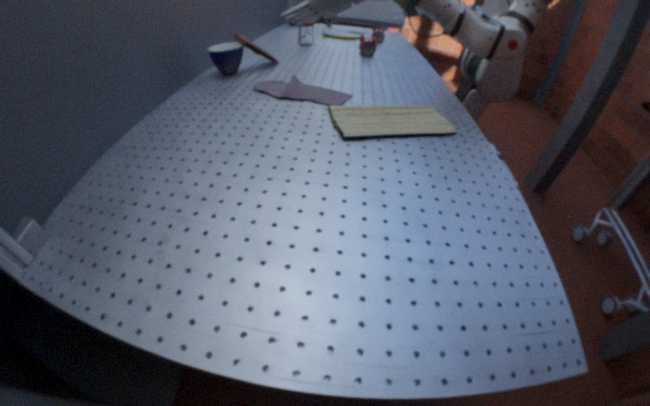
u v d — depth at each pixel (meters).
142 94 0.433
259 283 0.232
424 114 0.482
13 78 0.162
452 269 0.249
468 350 0.189
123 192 0.301
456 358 0.185
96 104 0.322
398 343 0.196
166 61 0.480
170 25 0.453
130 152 0.367
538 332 0.194
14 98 0.172
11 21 0.129
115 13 0.296
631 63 1.294
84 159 0.320
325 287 0.232
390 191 0.327
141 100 0.434
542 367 0.168
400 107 0.490
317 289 0.230
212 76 0.617
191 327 0.194
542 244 0.274
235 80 0.590
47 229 0.243
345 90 0.559
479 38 0.459
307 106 0.487
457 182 0.350
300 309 0.216
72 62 0.250
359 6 1.792
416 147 0.406
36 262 0.207
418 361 0.185
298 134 0.411
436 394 0.164
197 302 0.211
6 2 0.111
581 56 1.994
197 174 0.333
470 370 0.176
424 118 0.467
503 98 0.694
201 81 0.592
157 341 0.181
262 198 0.307
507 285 0.234
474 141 0.442
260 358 0.183
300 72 0.639
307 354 0.188
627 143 1.508
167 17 0.433
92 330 0.761
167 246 0.249
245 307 0.213
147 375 0.697
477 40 0.464
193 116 0.452
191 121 0.438
